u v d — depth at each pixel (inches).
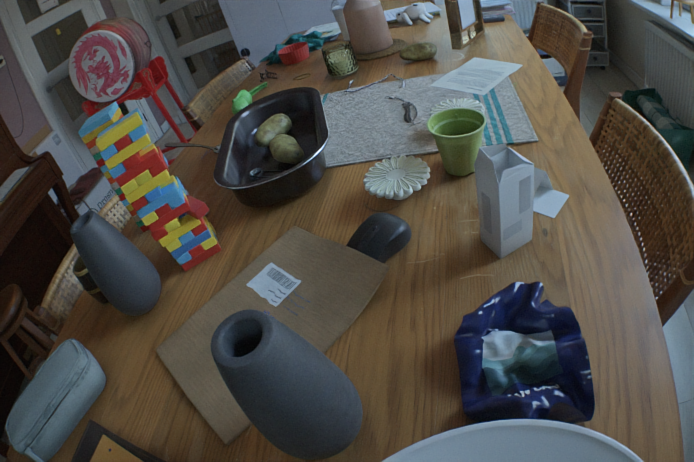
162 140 133.59
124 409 17.95
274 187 26.44
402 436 14.29
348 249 21.55
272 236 25.69
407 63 42.10
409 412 15.02
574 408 11.44
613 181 26.45
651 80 66.07
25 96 76.82
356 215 25.03
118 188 27.86
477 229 21.48
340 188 27.58
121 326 23.02
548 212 20.80
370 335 18.38
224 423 16.25
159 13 114.01
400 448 13.92
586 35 35.78
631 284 15.87
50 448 15.33
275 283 22.25
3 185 58.59
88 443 15.92
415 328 18.01
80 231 18.56
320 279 21.33
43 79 82.73
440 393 15.28
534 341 14.63
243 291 22.43
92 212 19.62
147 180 21.16
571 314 14.61
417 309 18.77
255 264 23.88
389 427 14.73
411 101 34.32
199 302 22.91
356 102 36.98
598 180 21.50
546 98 29.87
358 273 20.44
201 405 17.21
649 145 21.68
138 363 20.32
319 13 93.27
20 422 14.57
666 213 19.23
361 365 17.29
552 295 17.06
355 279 20.34
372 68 43.41
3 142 60.16
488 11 50.43
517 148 25.84
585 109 79.66
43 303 25.21
